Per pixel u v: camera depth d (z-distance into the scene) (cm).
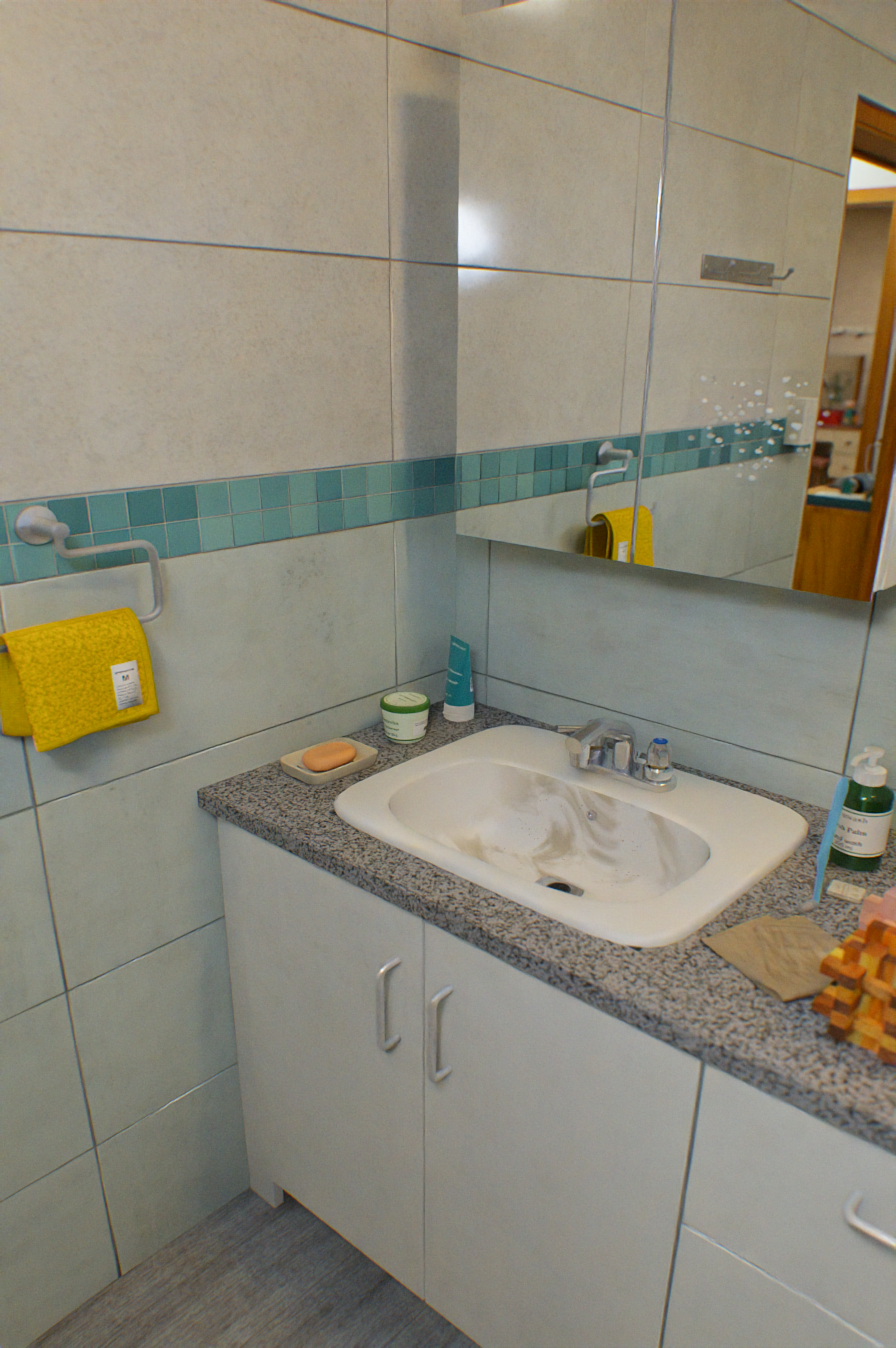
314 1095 141.6
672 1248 102.0
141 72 105.9
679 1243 101.0
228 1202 165.7
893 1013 82.9
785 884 115.1
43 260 103.9
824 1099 83.0
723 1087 91.4
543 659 159.1
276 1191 163.8
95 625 112.3
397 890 113.7
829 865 119.4
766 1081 86.6
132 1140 146.0
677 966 99.8
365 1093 132.4
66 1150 137.3
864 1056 87.4
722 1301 99.3
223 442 126.1
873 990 85.3
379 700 160.4
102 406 113.1
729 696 138.8
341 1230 148.0
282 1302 148.0
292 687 145.6
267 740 144.8
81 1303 146.9
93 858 128.2
